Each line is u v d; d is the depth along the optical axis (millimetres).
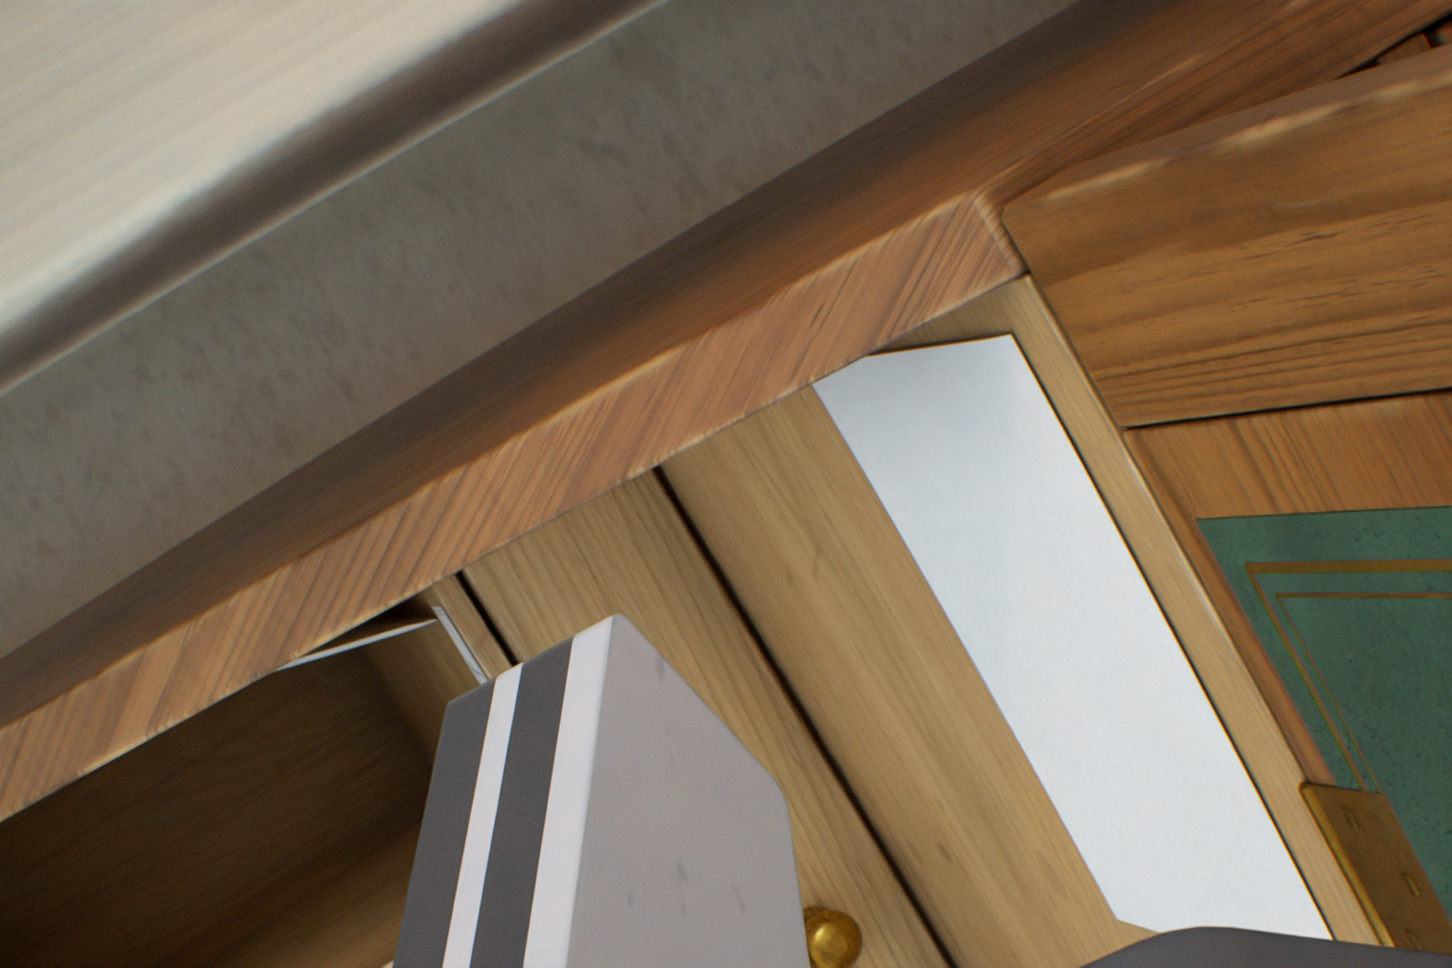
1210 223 449
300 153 658
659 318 652
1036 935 766
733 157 1043
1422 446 432
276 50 578
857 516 689
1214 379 481
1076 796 665
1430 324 409
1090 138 525
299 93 580
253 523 817
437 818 166
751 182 1046
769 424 705
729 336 546
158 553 993
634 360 576
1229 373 475
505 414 640
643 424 560
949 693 709
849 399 637
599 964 149
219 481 997
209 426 995
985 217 520
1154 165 455
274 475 1003
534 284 1025
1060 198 491
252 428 999
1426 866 521
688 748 172
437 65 635
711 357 549
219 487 998
